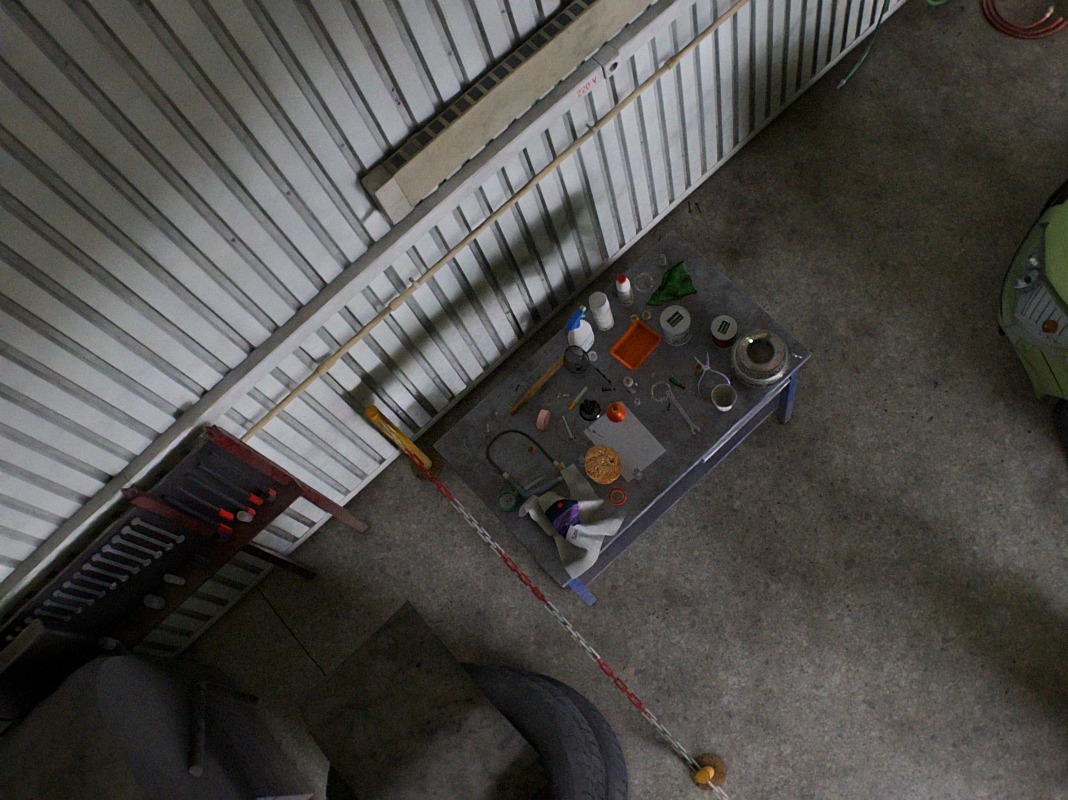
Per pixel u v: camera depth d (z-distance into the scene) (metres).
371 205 3.290
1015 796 3.871
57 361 2.798
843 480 4.363
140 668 3.313
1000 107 4.750
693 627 4.289
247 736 4.169
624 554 4.429
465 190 3.493
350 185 3.146
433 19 2.894
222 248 2.949
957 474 4.286
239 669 4.562
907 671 4.088
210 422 3.425
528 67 3.189
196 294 3.011
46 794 2.723
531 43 3.181
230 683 4.490
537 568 4.475
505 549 4.524
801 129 4.888
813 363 4.538
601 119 3.805
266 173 2.866
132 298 2.859
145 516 3.418
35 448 3.000
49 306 2.636
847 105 4.886
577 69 3.519
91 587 3.490
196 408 3.377
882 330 4.528
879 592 4.200
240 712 4.317
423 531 4.611
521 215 3.992
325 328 3.613
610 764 3.444
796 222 4.750
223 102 2.582
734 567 4.334
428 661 3.031
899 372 4.459
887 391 4.444
